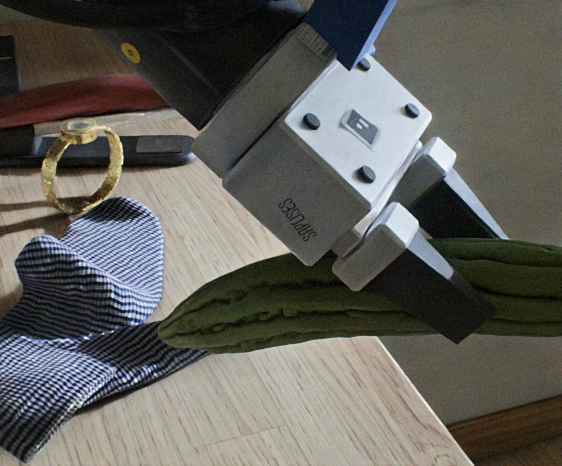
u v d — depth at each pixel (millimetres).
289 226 356
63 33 1015
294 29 379
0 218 719
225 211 723
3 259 675
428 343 1463
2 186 757
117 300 604
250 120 352
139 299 614
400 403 552
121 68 940
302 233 356
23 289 633
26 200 740
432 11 1227
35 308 622
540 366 1561
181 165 781
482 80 1295
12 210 728
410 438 530
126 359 565
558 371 1580
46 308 621
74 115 762
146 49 362
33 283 617
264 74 348
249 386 565
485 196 1379
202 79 359
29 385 542
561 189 1419
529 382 1569
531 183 1396
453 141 1322
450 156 405
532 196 1407
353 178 346
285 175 348
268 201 355
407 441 528
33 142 776
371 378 570
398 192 405
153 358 566
